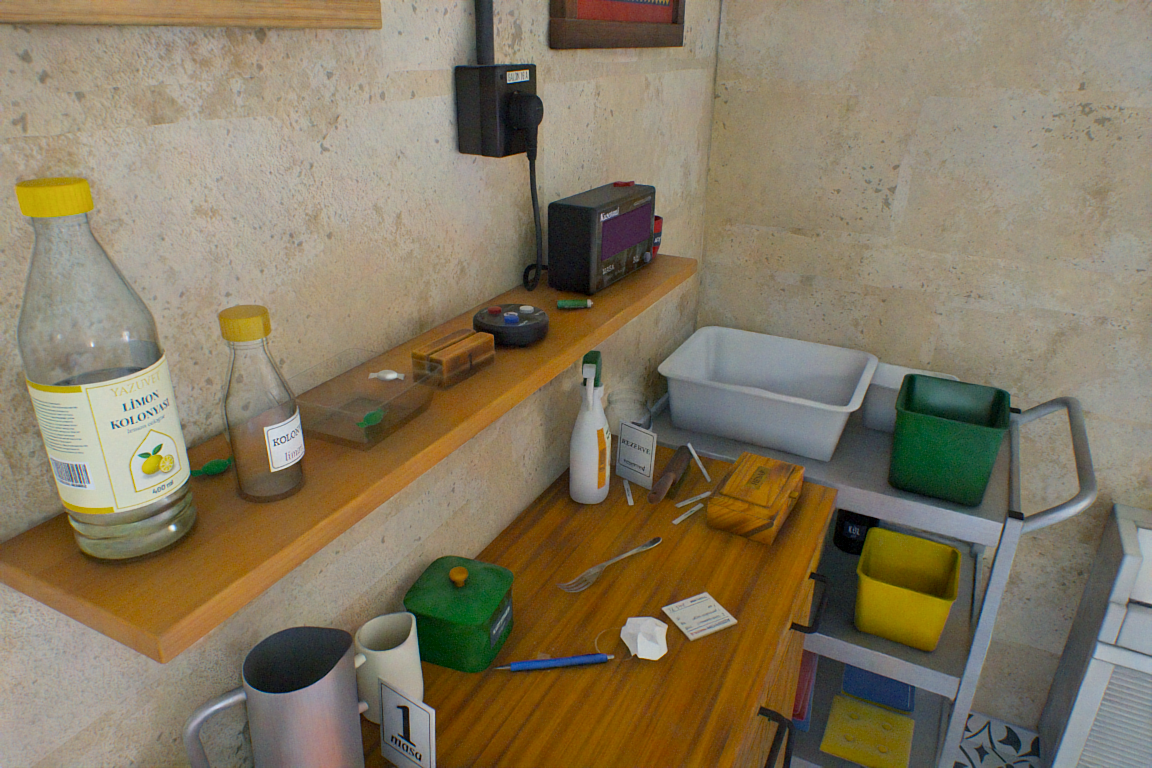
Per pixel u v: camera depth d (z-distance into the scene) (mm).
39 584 478
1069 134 1382
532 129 863
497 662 909
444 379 731
